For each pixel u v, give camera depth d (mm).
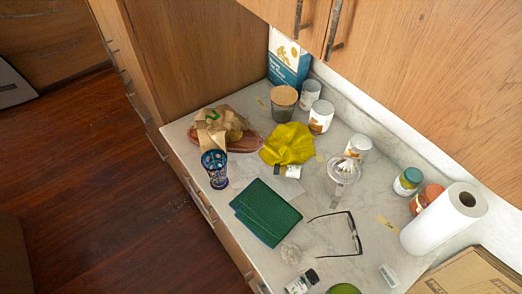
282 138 1047
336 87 1095
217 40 1002
